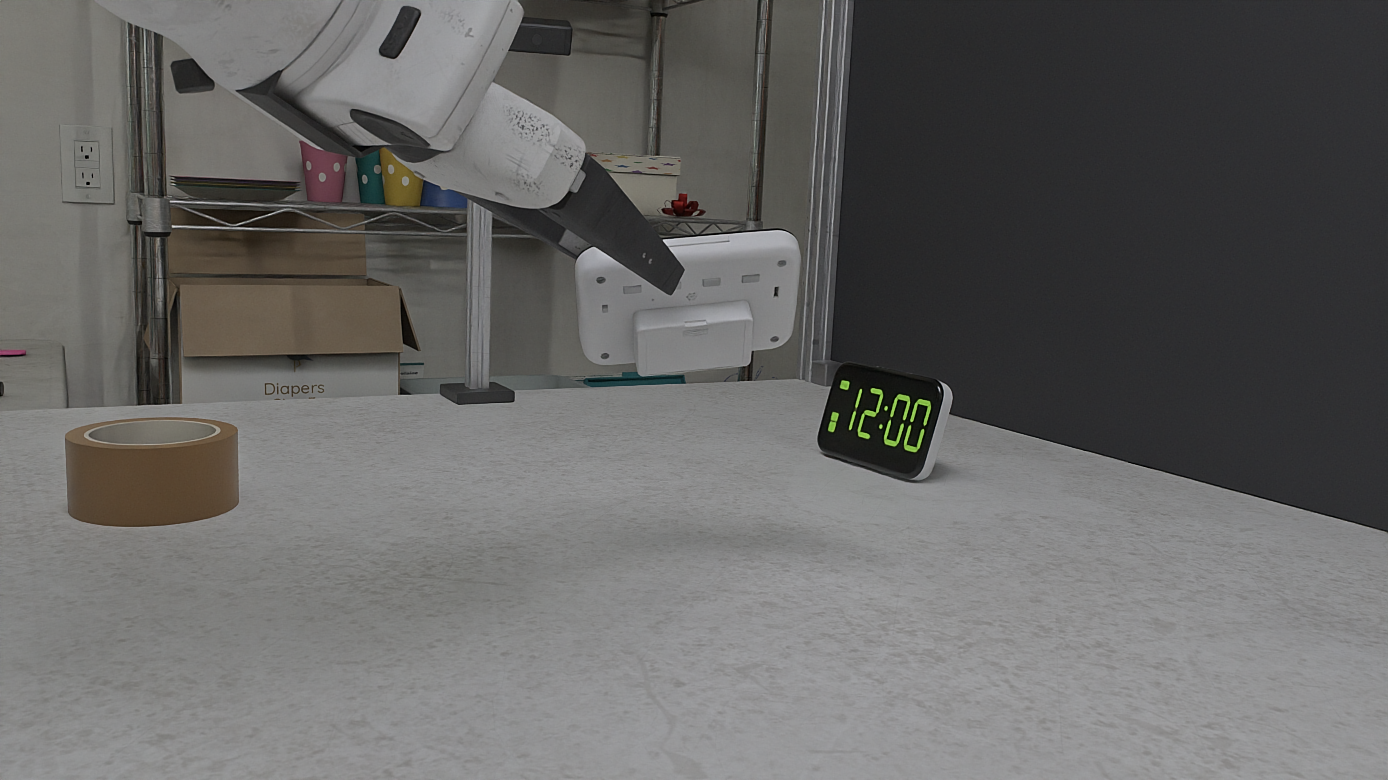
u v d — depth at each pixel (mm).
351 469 869
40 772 412
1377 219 827
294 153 1886
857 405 970
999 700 511
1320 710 516
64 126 1723
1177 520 833
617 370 2227
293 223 1820
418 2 437
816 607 618
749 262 638
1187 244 964
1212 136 940
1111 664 558
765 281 650
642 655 542
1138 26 999
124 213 1784
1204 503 888
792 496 850
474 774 425
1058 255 1087
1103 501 879
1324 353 865
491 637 555
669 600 618
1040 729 484
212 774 416
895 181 1289
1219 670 557
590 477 879
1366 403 839
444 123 428
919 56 1246
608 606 605
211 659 515
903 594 645
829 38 1336
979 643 577
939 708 500
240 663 512
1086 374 1063
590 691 500
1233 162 924
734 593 634
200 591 599
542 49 1137
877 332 1327
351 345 1655
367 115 435
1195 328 961
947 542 751
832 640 572
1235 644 592
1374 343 832
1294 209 881
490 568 657
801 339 1408
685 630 576
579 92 2099
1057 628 603
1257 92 904
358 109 435
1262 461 912
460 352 2073
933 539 756
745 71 2251
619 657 539
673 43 2170
